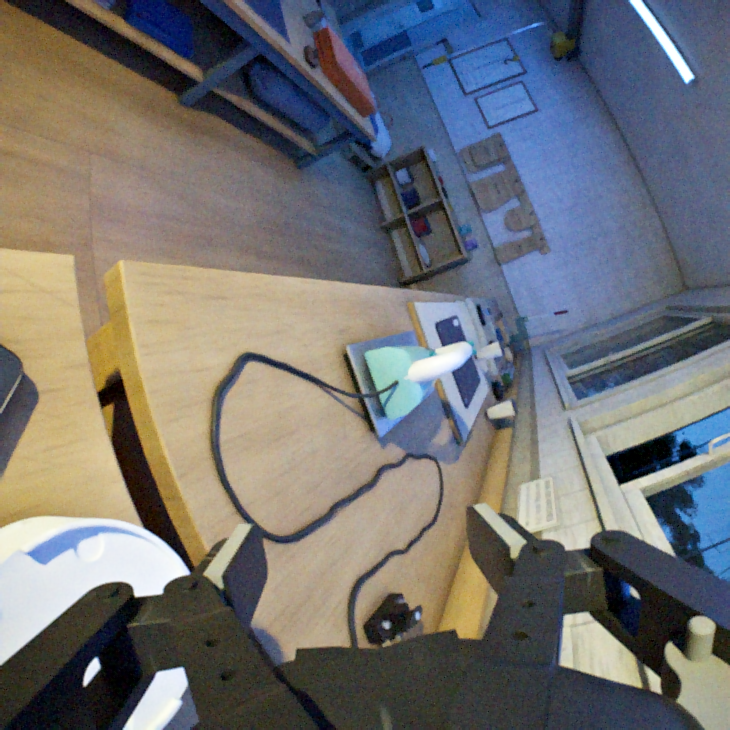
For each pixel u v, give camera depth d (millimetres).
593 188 3620
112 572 95
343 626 292
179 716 118
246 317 366
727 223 2267
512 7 3778
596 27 2812
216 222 1462
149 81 1161
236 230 1591
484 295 3873
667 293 3454
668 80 2206
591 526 614
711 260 2705
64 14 732
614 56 2809
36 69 647
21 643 54
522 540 88
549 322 3727
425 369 528
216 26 1461
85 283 780
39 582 68
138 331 229
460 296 1743
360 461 473
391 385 521
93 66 868
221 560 72
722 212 2282
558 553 76
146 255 1040
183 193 1290
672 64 2049
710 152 2127
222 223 1502
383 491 494
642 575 60
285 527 297
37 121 659
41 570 71
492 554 93
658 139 2807
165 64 1270
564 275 3694
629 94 2926
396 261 3955
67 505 131
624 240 3555
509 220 3759
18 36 580
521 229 3735
